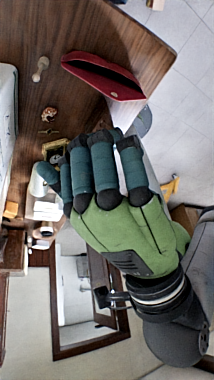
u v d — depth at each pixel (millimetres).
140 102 380
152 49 273
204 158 2027
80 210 111
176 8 716
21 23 212
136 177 96
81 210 110
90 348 1655
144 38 255
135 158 99
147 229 101
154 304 121
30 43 240
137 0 681
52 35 235
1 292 1227
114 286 2370
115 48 267
